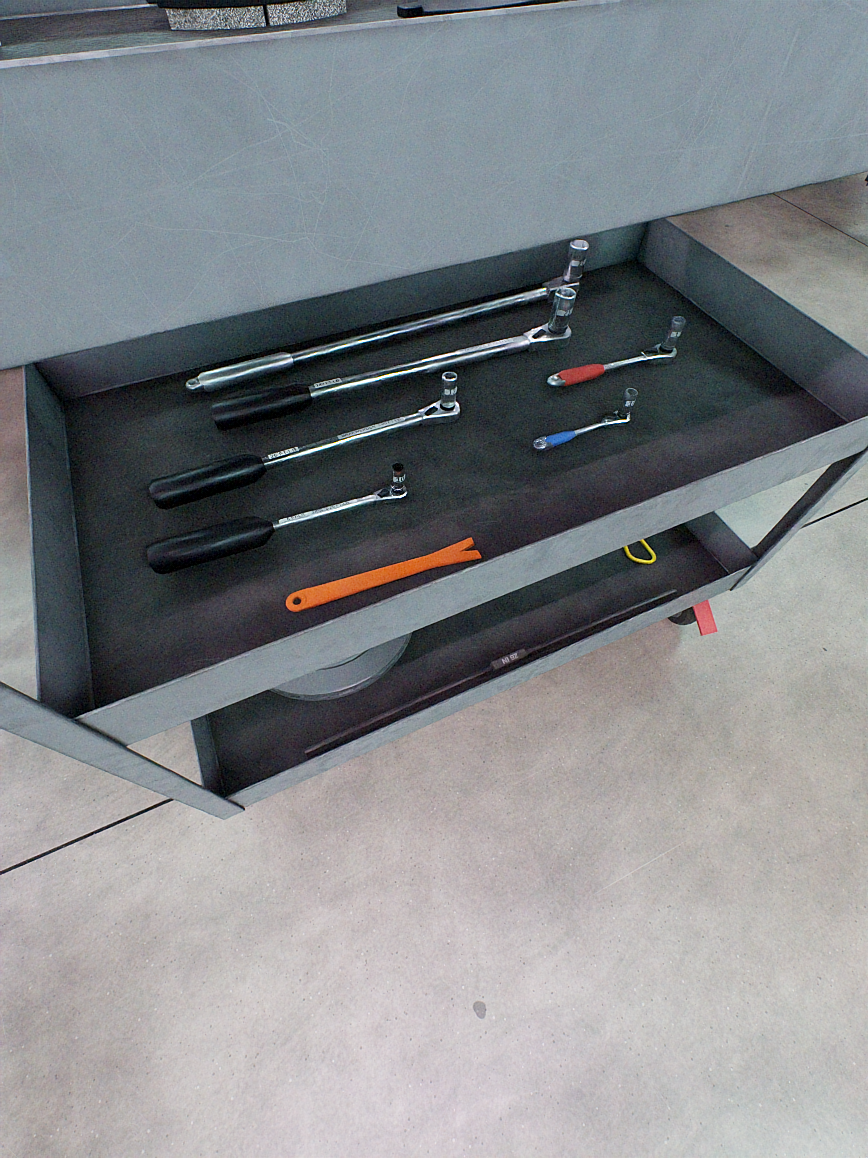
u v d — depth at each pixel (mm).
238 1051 670
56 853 791
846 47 218
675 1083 657
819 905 762
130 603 502
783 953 731
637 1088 655
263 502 572
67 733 371
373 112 167
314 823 816
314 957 724
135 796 835
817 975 718
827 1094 653
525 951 730
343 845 800
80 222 158
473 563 530
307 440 625
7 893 762
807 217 1950
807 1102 649
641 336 746
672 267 810
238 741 754
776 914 756
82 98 139
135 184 157
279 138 163
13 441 1271
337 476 594
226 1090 650
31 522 465
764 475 555
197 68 143
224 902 758
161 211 165
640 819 823
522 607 879
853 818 826
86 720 375
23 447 1260
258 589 511
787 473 580
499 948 731
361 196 185
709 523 924
